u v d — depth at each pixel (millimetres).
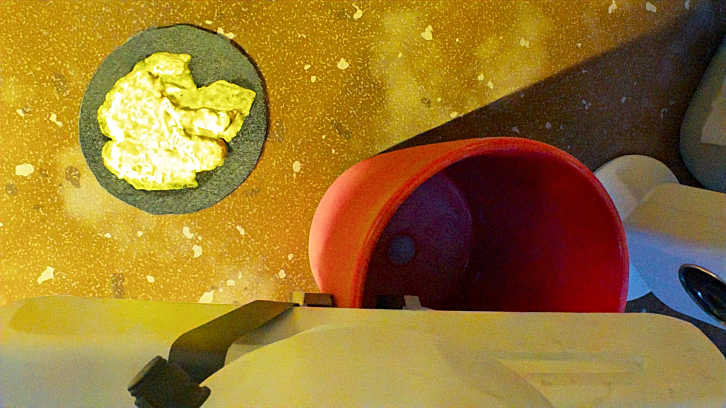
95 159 322
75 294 327
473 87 379
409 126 371
